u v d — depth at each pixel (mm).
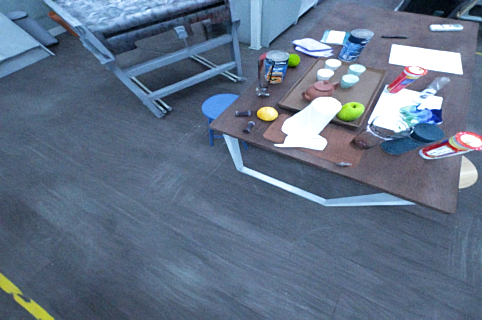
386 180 470
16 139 1451
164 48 2118
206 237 1044
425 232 1034
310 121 465
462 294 886
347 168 490
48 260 999
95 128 1495
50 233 1073
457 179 467
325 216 1092
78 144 1412
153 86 1761
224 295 903
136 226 1084
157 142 1407
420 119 536
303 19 2427
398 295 889
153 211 1128
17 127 1518
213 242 1030
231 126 576
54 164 1322
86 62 2000
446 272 934
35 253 1019
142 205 1150
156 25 966
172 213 1120
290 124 558
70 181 1248
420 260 964
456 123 564
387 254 981
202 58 1925
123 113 1578
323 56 732
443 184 461
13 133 1485
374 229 1048
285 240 1027
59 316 874
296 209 1117
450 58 741
